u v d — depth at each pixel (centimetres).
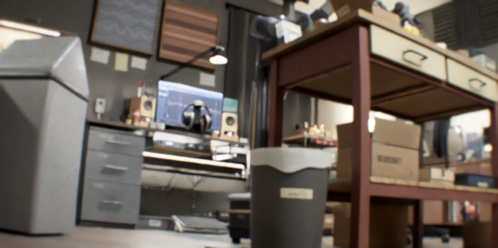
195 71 425.3
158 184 388.2
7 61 169.6
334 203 416.0
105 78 377.3
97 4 377.9
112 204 304.0
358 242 139.1
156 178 388.1
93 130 305.2
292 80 186.0
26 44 181.6
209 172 416.4
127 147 316.7
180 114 380.2
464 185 184.4
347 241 231.6
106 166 301.9
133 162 317.3
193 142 362.7
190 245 197.8
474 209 363.7
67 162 178.9
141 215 375.2
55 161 168.3
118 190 308.0
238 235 221.7
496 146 199.4
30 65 165.6
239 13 456.8
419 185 160.0
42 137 159.1
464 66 190.2
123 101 383.0
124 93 384.6
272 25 225.9
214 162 414.1
